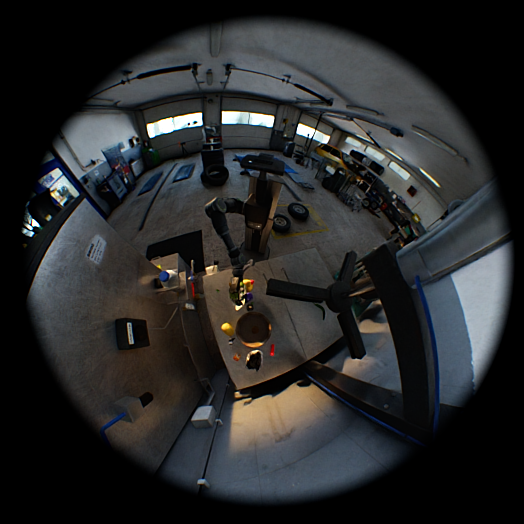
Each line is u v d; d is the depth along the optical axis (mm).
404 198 3326
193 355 632
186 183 2426
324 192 3368
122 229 1404
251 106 2792
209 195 2237
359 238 2509
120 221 1476
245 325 597
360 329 725
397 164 2824
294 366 517
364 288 195
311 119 3829
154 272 539
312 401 274
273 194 743
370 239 2663
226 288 683
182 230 1687
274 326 626
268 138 4854
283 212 2307
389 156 2949
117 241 255
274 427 174
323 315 683
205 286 661
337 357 549
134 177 2353
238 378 439
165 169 2950
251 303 647
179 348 517
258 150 5184
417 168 1633
